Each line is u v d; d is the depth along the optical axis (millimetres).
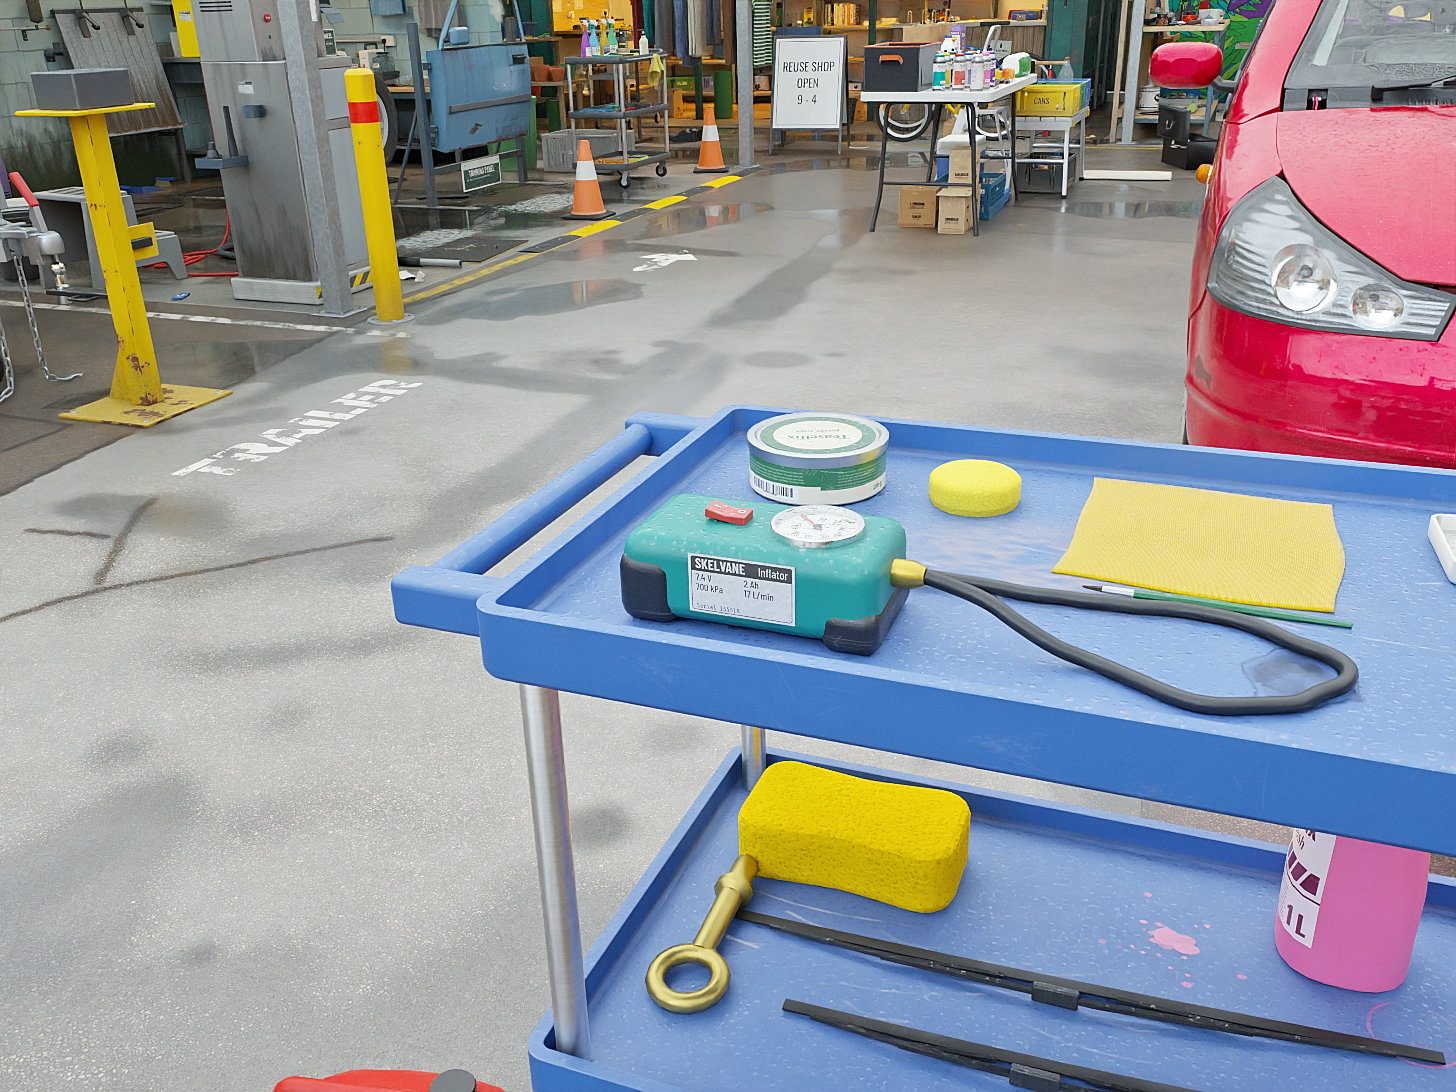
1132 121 10527
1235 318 2531
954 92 6516
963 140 8068
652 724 2341
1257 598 830
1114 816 1177
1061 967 1037
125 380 4298
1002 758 685
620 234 7168
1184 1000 1000
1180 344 4696
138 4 9323
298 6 5003
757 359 4652
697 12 10841
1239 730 636
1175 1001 992
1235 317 2531
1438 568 868
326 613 2801
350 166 5776
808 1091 927
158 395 4292
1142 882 1133
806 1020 991
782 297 5586
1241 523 946
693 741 2284
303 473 3642
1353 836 629
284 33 5055
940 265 6143
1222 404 2598
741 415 1154
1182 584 852
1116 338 4799
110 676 2561
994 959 1048
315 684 2510
